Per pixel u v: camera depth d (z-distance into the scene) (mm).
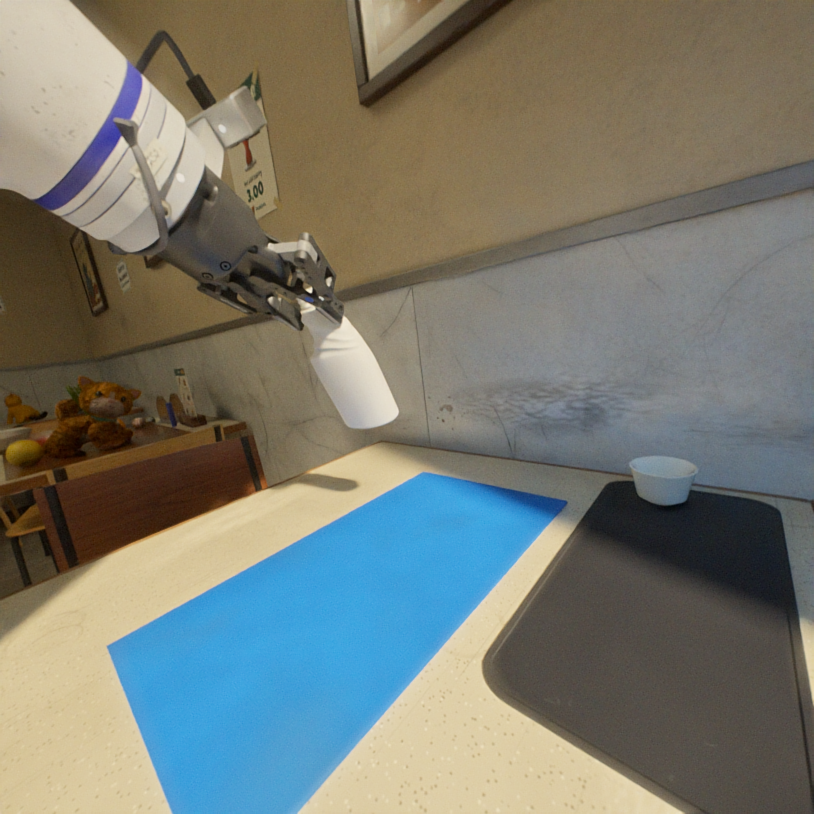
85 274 2391
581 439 592
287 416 1186
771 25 366
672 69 419
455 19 534
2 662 331
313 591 366
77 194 205
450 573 367
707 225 433
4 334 2605
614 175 478
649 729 213
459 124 592
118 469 754
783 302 409
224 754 226
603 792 190
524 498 501
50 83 173
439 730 229
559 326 571
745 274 423
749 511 411
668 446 516
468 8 519
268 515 560
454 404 740
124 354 2304
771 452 447
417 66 599
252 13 832
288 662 287
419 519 480
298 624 325
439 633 296
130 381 2395
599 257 513
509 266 598
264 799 201
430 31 562
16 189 205
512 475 592
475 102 568
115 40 1309
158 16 1088
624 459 558
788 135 377
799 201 384
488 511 479
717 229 429
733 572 325
